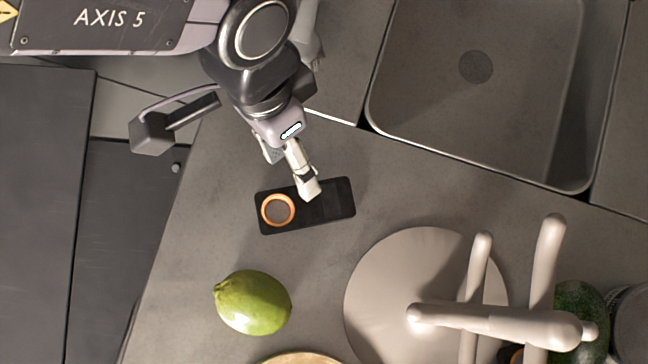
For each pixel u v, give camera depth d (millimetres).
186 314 632
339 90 676
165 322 630
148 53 349
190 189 649
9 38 280
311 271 648
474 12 834
